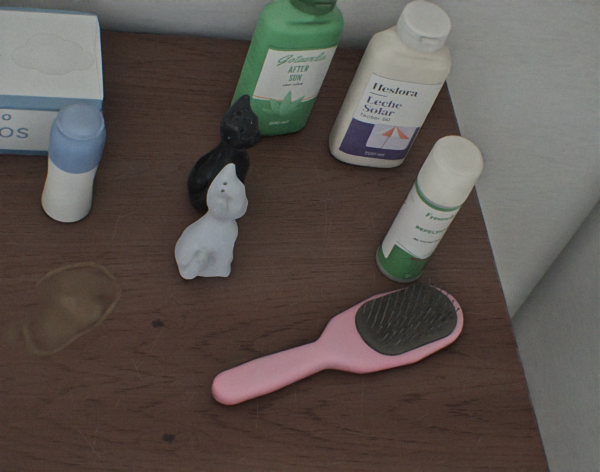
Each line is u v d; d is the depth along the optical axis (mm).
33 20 1027
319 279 1028
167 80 1111
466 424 984
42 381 907
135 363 937
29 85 986
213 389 929
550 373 1635
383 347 980
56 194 968
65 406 900
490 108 1340
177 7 1142
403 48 994
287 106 1071
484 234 1105
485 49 1257
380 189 1102
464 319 1044
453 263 1076
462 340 1031
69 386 911
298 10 982
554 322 1629
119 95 1086
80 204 980
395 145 1088
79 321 944
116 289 970
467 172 935
